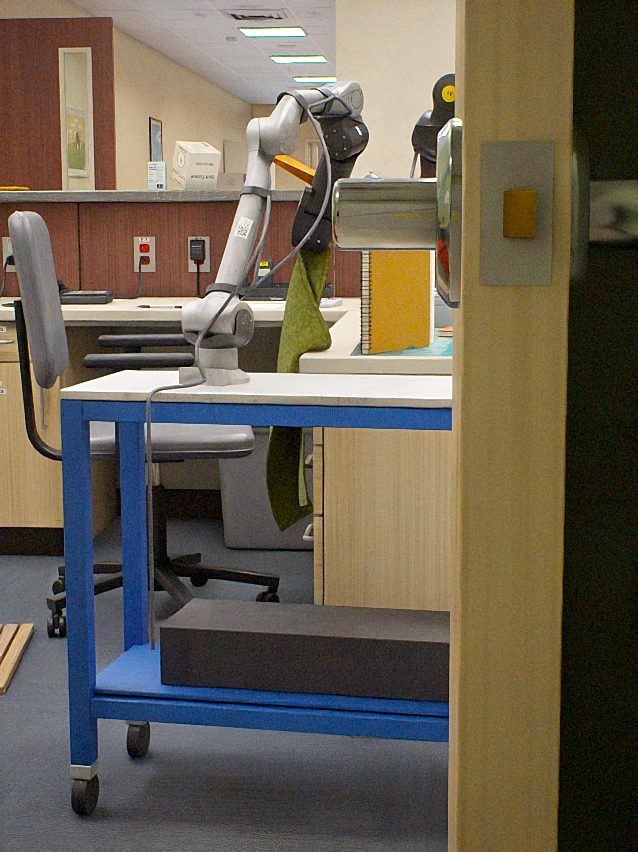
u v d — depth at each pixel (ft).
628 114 4.920
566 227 2.007
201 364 8.226
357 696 8.058
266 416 7.741
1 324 14.153
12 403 14.254
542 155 1.994
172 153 53.648
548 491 2.060
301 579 13.686
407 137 23.978
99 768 9.007
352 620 8.348
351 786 8.708
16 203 16.167
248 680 8.171
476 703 2.112
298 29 44.843
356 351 9.524
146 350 16.243
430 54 23.763
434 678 7.949
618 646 5.178
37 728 9.716
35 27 28.039
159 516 12.350
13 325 14.144
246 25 44.084
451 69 23.768
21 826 8.152
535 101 1.987
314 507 9.331
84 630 8.119
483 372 2.044
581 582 5.157
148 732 9.265
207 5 39.894
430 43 23.738
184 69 55.932
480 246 2.020
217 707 8.030
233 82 62.713
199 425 11.999
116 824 8.175
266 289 15.306
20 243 11.340
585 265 2.143
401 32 23.752
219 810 8.363
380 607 9.377
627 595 5.149
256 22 43.413
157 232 16.082
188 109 56.868
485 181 2.006
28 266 11.357
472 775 2.128
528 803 2.127
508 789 2.126
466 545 2.081
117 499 16.564
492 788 2.128
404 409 7.584
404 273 9.530
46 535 14.658
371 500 9.285
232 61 54.258
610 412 5.065
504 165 2.001
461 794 2.133
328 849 7.842
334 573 9.371
